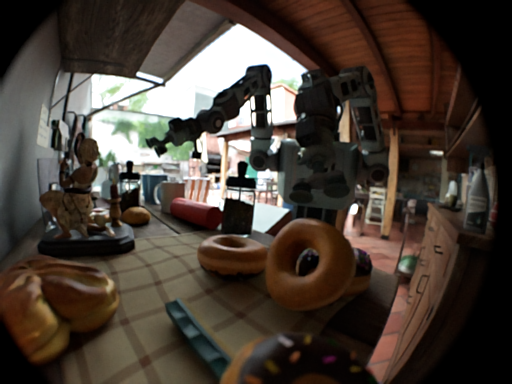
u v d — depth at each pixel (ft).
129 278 0.692
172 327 0.471
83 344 0.318
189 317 0.447
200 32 4.203
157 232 1.316
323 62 5.489
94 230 0.933
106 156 24.845
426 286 1.961
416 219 4.649
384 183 18.996
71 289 0.350
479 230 0.855
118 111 32.864
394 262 6.692
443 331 0.954
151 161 30.451
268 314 0.562
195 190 10.334
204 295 0.652
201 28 4.003
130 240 0.964
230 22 3.554
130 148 27.861
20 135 0.806
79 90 3.214
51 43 0.851
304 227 0.636
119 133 25.894
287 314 0.560
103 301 0.412
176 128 1.502
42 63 0.846
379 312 0.510
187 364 0.351
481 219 0.841
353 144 2.173
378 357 2.417
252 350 0.253
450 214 1.965
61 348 0.247
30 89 0.792
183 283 0.717
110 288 0.476
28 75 0.679
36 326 0.220
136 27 1.201
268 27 3.717
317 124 0.774
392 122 9.038
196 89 43.022
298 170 2.445
